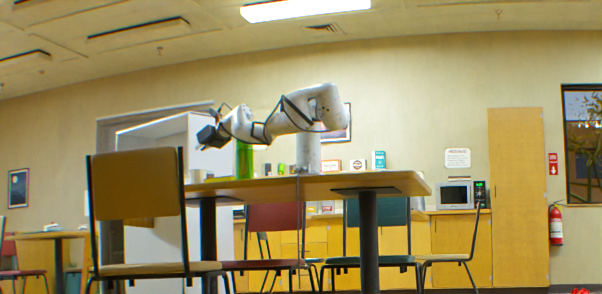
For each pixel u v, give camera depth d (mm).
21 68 7001
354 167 7607
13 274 5442
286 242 7357
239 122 2434
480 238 7024
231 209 3870
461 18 6997
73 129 8371
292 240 7345
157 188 2116
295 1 6175
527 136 6885
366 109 7717
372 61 7673
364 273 2842
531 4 6456
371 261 2836
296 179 2477
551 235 7355
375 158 7565
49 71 7612
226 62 7960
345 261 3150
